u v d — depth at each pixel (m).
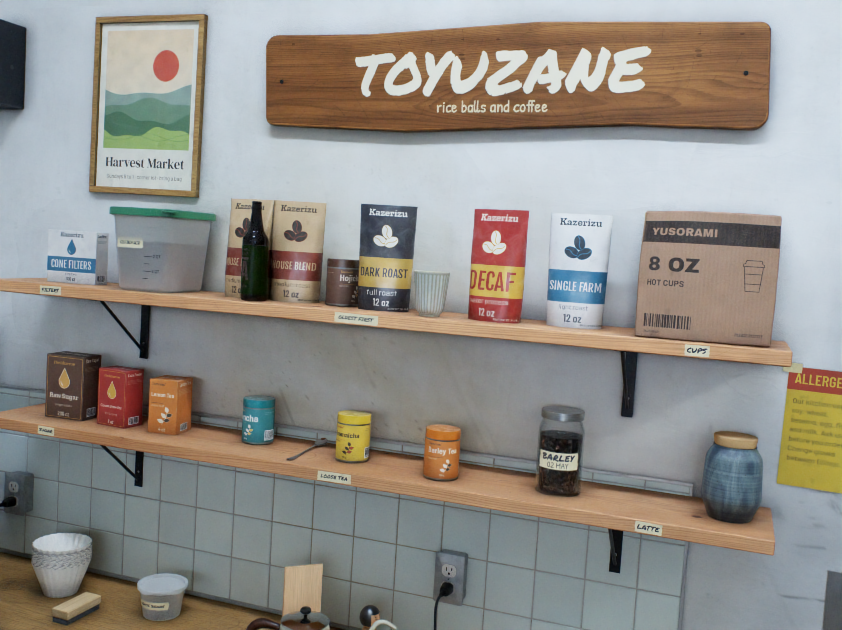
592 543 1.895
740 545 1.574
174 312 2.241
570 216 1.778
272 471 1.896
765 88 1.715
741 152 1.761
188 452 1.968
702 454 1.814
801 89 1.719
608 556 1.884
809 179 1.721
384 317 1.791
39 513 2.415
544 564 1.933
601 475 1.881
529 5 1.894
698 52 1.754
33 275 2.391
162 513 2.275
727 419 1.794
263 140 2.131
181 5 2.193
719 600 1.815
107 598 2.204
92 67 2.294
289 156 2.109
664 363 1.831
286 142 2.110
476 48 1.910
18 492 2.387
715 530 1.594
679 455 1.829
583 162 1.869
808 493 1.748
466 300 1.973
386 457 1.990
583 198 1.873
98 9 2.279
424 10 1.976
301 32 2.083
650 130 1.819
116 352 2.308
